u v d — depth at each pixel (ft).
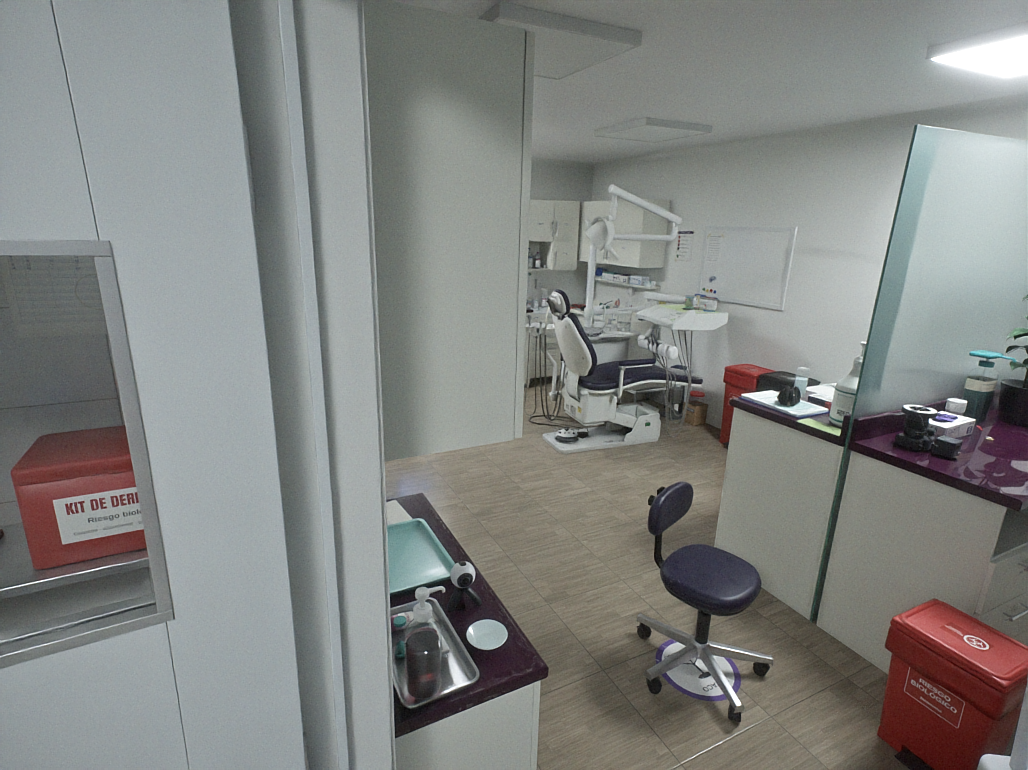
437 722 3.443
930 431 7.514
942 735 6.066
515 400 3.097
